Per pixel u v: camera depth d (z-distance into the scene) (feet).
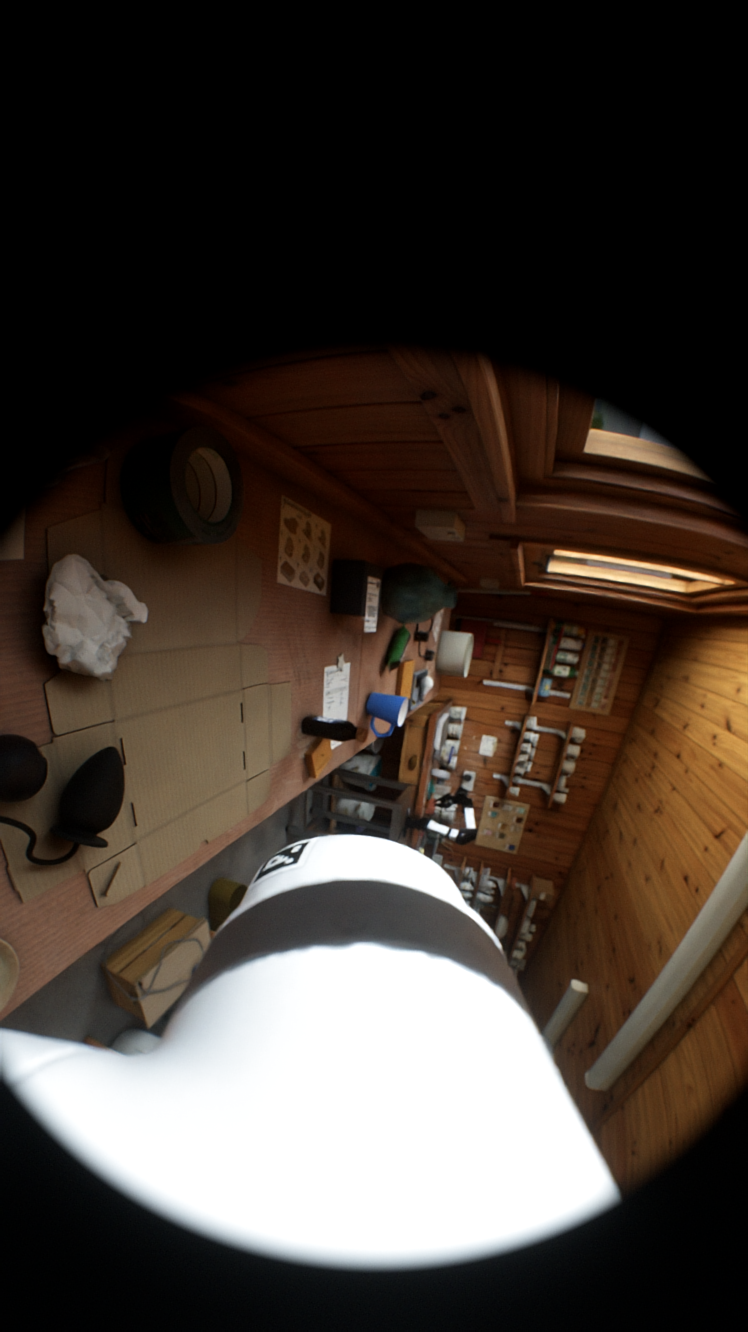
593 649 8.371
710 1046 3.278
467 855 11.386
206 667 1.826
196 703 1.822
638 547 2.687
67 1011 4.435
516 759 9.236
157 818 1.750
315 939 0.212
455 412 1.158
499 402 1.048
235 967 0.214
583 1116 5.266
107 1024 5.106
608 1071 4.759
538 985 10.291
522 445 1.544
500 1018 0.190
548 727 9.374
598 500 1.967
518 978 12.455
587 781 9.536
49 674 1.161
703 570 2.714
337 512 2.590
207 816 2.080
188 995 0.223
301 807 8.667
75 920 1.442
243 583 1.913
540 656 8.848
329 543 2.598
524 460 1.707
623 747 8.836
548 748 9.557
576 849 10.264
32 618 1.059
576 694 8.859
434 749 8.852
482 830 10.894
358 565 2.655
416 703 6.005
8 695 1.052
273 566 2.113
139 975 4.755
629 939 5.914
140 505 1.195
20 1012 3.795
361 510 2.586
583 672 8.636
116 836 1.554
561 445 1.647
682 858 5.030
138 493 1.166
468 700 9.754
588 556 4.336
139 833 1.668
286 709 2.584
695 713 5.663
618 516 1.971
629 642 8.123
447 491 2.180
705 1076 3.154
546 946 10.754
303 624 2.555
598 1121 4.725
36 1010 4.002
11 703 1.067
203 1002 0.196
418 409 1.237
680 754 5.877
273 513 1.986
